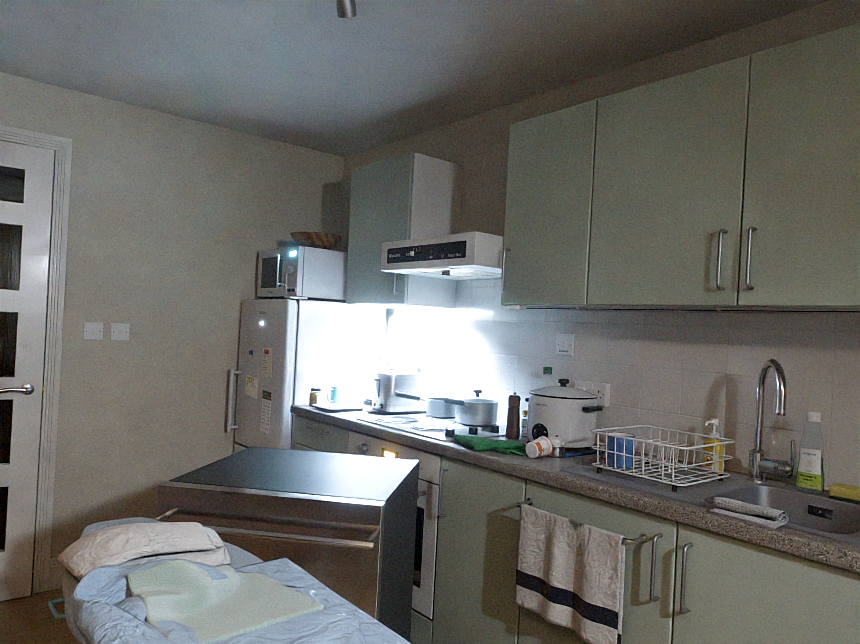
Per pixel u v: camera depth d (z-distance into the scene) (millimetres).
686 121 1908
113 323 3166
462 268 2534
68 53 2603
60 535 3057
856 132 1568
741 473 2031
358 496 1649
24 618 2735
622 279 2053
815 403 1895
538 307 2386
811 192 1639
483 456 2109
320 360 3264
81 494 3108
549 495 1918
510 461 2027
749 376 2043
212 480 1735
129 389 3230
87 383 3108
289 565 1225
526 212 2379
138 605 928
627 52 2326
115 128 3150
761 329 2020
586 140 2183
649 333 2317
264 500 1620
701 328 2169
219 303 3509
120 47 2516
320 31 2285
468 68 2538
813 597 1367
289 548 1609
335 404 3094
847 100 1586
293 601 1045
